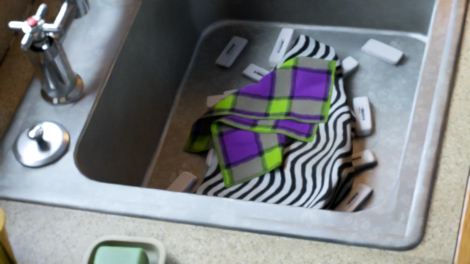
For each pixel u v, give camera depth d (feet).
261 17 5.114
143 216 3.831
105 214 3.877
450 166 3.739
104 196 3.919
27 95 4.305
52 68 4.110
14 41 4.539
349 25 4.996
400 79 4.763
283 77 4.751
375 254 3.571
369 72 4.821
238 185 4.521
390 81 4.766
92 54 4.392
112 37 4.434
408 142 3.827
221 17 5.164
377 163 4.499
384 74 4.798
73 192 3.957
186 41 5.007
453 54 4.040
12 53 4.495
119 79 4.399
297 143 4.565
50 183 4.003
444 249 3.535
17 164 4.091
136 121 4.564
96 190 3.943
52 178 4.017
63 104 4.235
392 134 4.580
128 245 3.727
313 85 4.717
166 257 3.713
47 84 4.177
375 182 4.440
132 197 3.893
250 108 4.697
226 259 3.664
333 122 4.560
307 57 4.785
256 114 4.674
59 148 4.076
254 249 3.669
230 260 3.659
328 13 4.977
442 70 4.003
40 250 3.827
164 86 4.807
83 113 4.196
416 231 3.583
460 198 3.648
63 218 3.899
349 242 3.608
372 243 3.586
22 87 4.358
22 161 4.073
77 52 4.416
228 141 4.614
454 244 3.540
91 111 4.203
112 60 4.352
